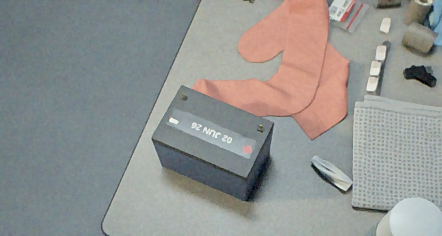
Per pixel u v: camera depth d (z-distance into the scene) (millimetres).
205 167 645
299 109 753
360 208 712
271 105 753
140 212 700
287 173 725
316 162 715
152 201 706
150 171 720
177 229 694
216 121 642
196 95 652
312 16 796
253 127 641
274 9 814
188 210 703
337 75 755
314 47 789
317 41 792
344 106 749
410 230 494
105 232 691
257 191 715
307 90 765
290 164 730
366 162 721
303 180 723
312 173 727
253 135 637
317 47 789
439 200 707
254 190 716
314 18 795
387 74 783
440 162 725
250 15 809
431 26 792
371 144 731
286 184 720
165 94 759
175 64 776
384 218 525
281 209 708
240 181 637
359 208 712
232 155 628
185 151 627
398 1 813
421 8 768
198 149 629
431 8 786
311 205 711
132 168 720
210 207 706
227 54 785
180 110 644
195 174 690
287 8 802
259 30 798
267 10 813
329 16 798
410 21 801
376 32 807
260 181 720
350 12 817
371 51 795
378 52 785
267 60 782
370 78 762
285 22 800
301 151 737
